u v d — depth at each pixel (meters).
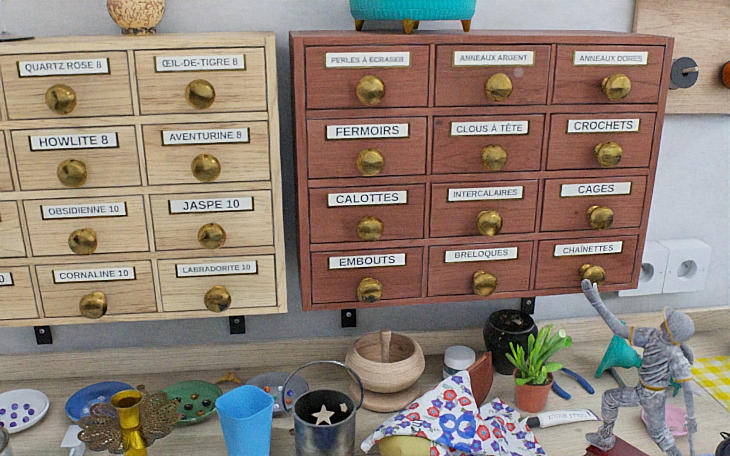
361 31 0.839
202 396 0.960
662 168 1.038
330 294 0.825
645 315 1.113
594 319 1.102
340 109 0.747
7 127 0.704
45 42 0.702
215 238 0.746
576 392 0.969
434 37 0.731
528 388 0.901
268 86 0.726
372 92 0.711
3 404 0.924
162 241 0.773
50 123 0.709
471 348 1.088
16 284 0.767
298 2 0.882
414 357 0.922
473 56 0.743
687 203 1.067
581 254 0.850
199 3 0.866
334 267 0.812
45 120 0.707
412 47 0.732
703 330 1.141
